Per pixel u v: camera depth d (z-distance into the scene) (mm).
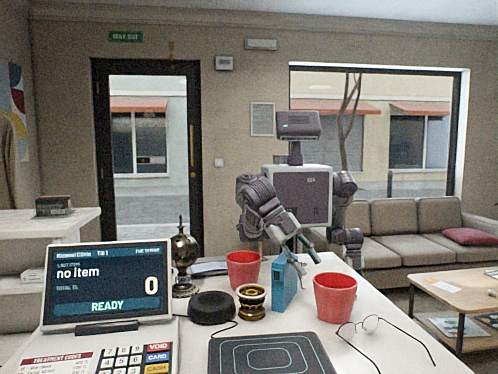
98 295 659
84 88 2907
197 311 762
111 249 687
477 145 3523
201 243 3290
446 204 3188
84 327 635
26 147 2672
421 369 605
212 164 3146
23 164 2662
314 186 1397
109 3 2752
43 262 990
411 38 3277
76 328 632
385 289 2917
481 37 3363
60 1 2703
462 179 3545
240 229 1083
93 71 2963
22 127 2617
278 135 1368
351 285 802
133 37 2911
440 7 2844
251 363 603
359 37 3201
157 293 680
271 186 822
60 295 647
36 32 2800
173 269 1068
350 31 3170
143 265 690
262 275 1054
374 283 2612
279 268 806
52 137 2917
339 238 1509
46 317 631
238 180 1393
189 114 3129
